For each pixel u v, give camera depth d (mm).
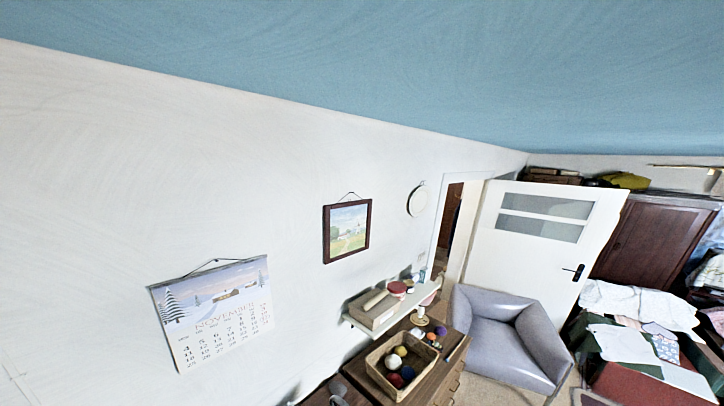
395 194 1124
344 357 1231
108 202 438
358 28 246
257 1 209
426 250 1601
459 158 1544
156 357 576
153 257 512
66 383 470
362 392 1147
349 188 887
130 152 439
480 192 2247
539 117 680
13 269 382
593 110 569
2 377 408
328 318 1032
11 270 381
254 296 713
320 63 344
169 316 560
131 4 220
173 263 543
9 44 314
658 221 2187
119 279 482
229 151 558
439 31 246
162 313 548
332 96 532
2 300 384
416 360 1255
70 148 388
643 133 916
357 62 335
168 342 586
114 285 479
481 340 1728
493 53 291
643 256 2305
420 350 1277
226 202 587
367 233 1026
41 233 392
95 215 431
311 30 254
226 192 580
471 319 1849
